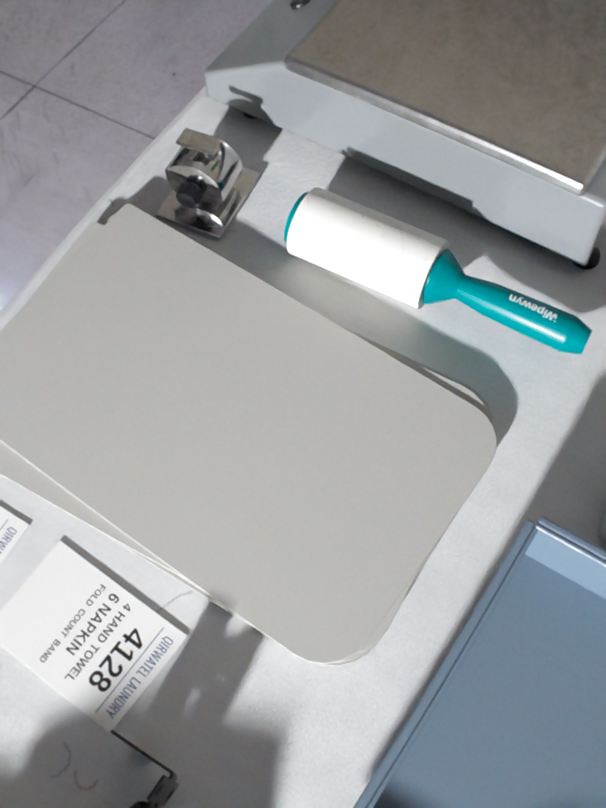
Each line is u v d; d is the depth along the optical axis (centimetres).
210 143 68.0
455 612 58.4
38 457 62.4
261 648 57.7
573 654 56.5
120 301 67.8
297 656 56.1
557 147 61.7
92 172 185.6
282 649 57.7
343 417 63.1
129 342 66.2
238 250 71.4
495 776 53.3
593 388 65.3
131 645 57.8
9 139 190.7
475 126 62.7
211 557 58.9
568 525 60.8
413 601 58.9
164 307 67.5
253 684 56.7
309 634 56.6
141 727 55.6
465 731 54.6
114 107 193.7
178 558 59.0
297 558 58.8
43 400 64.3
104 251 69.9
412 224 72.1
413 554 58.7
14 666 57.4
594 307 68.3
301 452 62.1
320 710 55.9
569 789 52.7
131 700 56.2
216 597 57.8
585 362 66.2
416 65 65.5
